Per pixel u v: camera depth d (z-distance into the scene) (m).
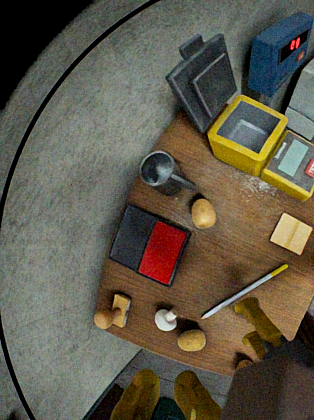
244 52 0.264
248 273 0.326
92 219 0.171
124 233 0.235
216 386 1.206
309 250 0.362
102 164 0.146
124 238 0.236
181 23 0.084
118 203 0.219
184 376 0.115
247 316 0.222
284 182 0.282
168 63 0.133
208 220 0.254
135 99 0.132
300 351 0.166
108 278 0.232
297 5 0.214
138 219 0.242
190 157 0.261
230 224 0.304
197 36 0.084
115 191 0.199
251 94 0.481
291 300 0.362
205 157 0.271
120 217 0.230
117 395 0.819
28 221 0.059
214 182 0.284
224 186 0.291
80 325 0.188
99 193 0.166
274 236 0.322
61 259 0.128
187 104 0.143
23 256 0.060
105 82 0.071
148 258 0.249
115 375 0.336
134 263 0.248
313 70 0.610
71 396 0.143
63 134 0.063
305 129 1.042
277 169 0.271
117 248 0.233
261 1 0.135
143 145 0.209
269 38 0.215
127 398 0.072
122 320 0.236
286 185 0.287
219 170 0.283
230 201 0.299
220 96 0.171
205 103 0.158
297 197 0.319
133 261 0.247
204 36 0.139
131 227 0.239
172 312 0.262
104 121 0.109
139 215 0.242
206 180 0.278
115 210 0.218
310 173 0.286
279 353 0.162
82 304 0.190
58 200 0.097
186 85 0.123
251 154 0.233
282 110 1.088
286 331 0.366
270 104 0.522
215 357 0.321
